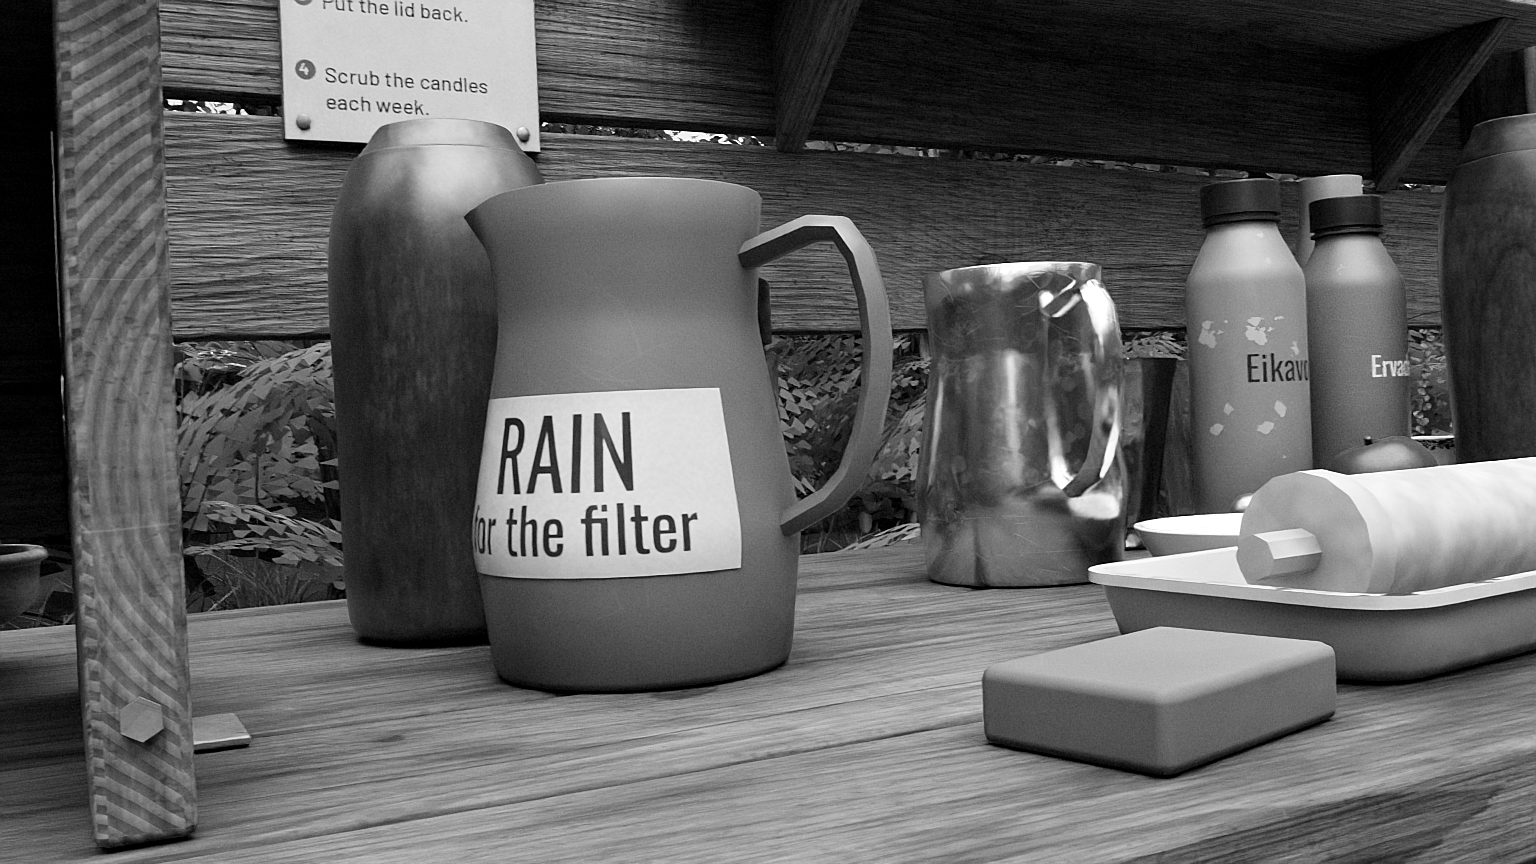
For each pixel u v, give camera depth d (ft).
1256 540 1.505
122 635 0.981
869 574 2.571
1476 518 1.608
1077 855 0.891
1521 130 2.782
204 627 2.221
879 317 1.545
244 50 2.450
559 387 1.524
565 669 1.515
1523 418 2.747
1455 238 2.857
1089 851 0.897
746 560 1.540
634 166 2.808
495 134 1.977
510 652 1.566
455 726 1.376
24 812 1.104
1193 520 2.362
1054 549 2.242
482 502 1.589
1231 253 2.700
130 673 0.983
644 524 1.485
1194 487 2.799
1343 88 3.833
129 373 0.986
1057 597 2.133
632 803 1.064
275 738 1.353
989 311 2.278
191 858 0.963
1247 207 2.703
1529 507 1.673
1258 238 2.699
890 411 29.840
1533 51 3.882
